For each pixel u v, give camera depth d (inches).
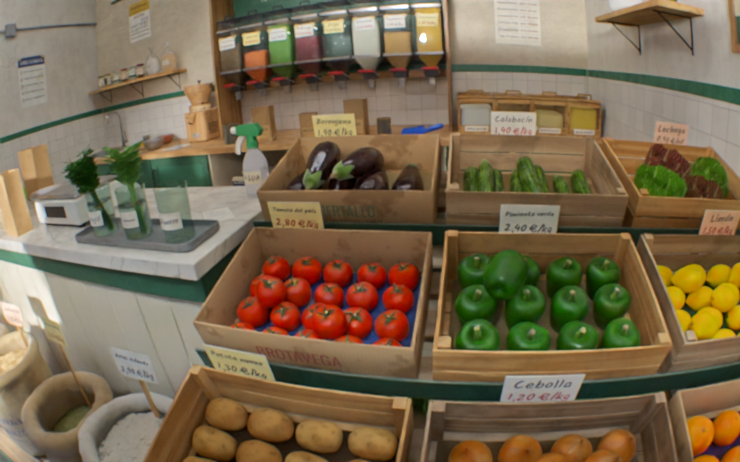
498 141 41.48
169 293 33.57
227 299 31.47
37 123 96.16
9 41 77.62
